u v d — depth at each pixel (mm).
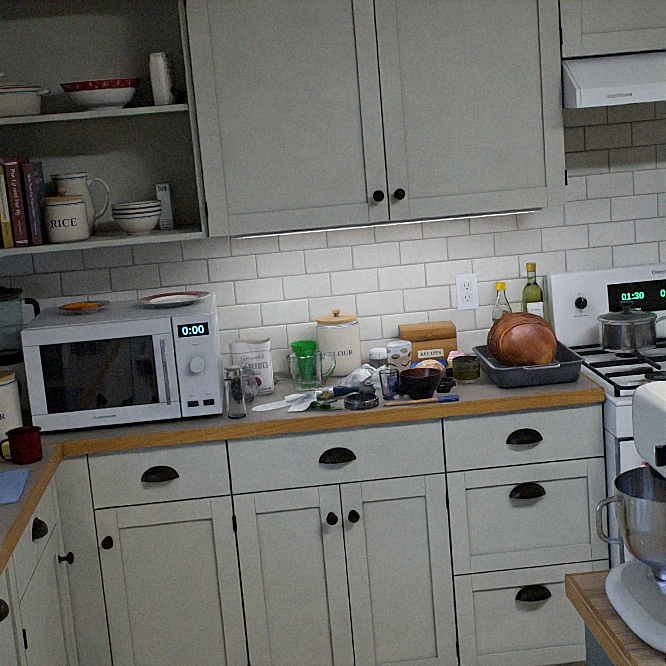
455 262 3806
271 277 3769
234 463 3251
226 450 3260
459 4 3352
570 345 3784
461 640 3398
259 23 3317
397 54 3355
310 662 3381
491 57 3386
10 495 2733
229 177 3386
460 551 3350
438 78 3384
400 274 3799
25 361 3220
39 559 2904
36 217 3394
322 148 3393
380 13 3331
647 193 3818
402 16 3345
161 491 3248
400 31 3352
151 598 3309
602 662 1925
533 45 3389
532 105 3419
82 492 3231
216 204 3389
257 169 3389
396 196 3389
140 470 3233
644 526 1817
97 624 3302
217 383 3274
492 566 3366
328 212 3419
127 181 3676
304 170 3400
